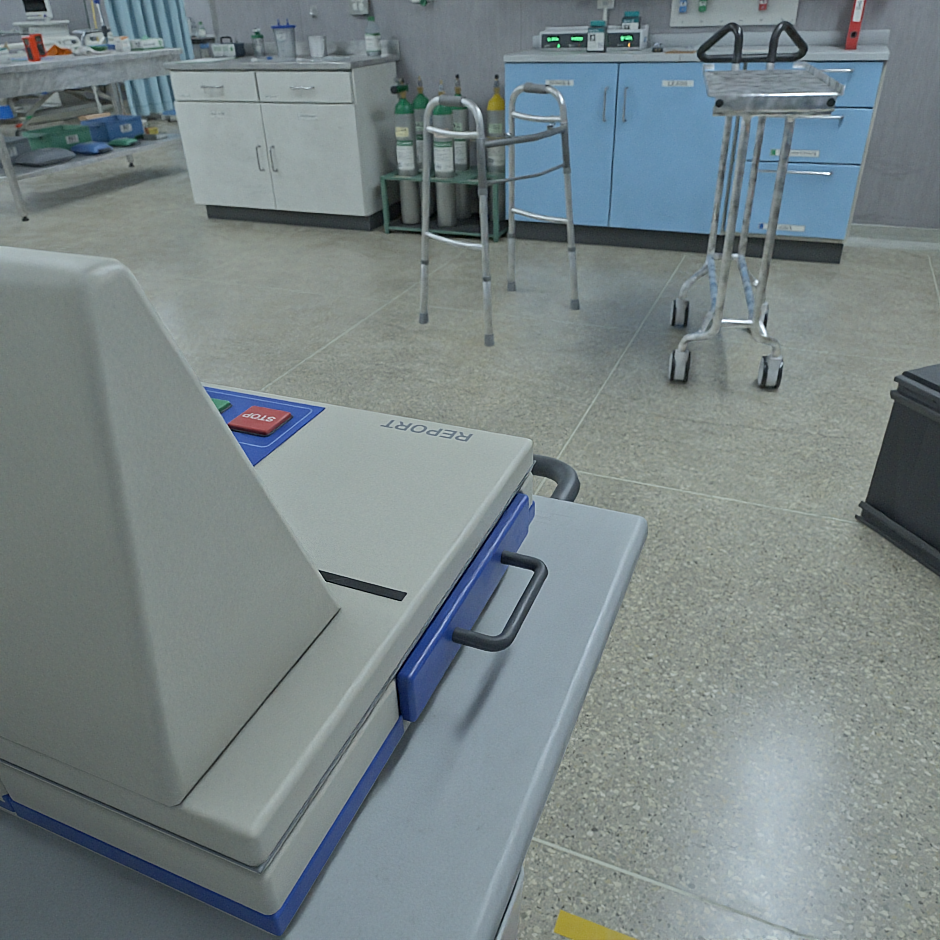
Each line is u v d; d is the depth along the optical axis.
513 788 0.368
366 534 0.413
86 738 0.275
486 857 0.339
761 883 1.179
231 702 0.291
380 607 0.363
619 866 1.209
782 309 3.242
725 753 1.380
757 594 1.737
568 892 1.177
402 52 4.426
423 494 0.444
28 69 4.851
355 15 4.426
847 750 1.378
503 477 0.458
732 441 2.321
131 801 0.288
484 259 2.864
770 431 2.365
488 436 0.500
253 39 4.737
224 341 3.138
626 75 3.632
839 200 3.546
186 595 0.256
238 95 4.357
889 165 3.783
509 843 0.345
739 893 1.167
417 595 0.370
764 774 1.341
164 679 0.254
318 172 4.401
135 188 5.833
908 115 3.655
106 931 0.317
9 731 0.300
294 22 4.585
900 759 1.358
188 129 4.595
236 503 0.272
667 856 1.221
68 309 0.199
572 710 0.410
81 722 0.271
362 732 0.334
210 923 0.319
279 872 0.287
